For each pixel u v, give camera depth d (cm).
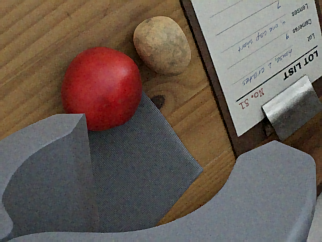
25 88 30.6
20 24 28.8
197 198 43.2
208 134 41.0
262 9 38.6
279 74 42.5
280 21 40.3
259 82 41.5
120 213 38.8
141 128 36.9
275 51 41.2
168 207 41.5
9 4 27.9
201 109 39.5
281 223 9.0
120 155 36.7
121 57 29.6
